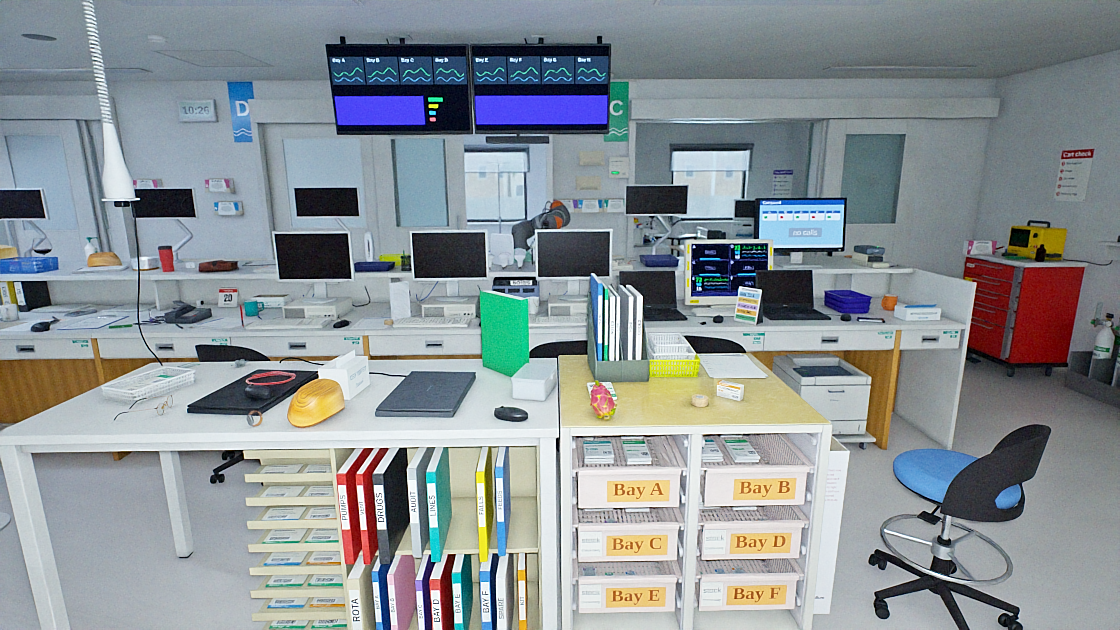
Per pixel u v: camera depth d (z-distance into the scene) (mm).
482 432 1751
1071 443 3630
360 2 3106
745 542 1875
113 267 4017
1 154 5476
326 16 3400
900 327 3381
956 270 6034
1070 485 3134
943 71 5252
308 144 5614
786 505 1990
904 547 2614
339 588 2004
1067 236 4865
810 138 6092
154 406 1947
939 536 2200
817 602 2013
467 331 3335
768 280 3760
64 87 5485
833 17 3485
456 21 3522
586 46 3772
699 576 1891
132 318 3661
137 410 1913
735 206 8927
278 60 4610
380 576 1920
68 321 3591
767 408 1886
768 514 2135
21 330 3375
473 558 2279
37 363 3916
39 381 3944
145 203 4244
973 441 3666
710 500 1840
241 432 1739
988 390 4548
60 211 5614
